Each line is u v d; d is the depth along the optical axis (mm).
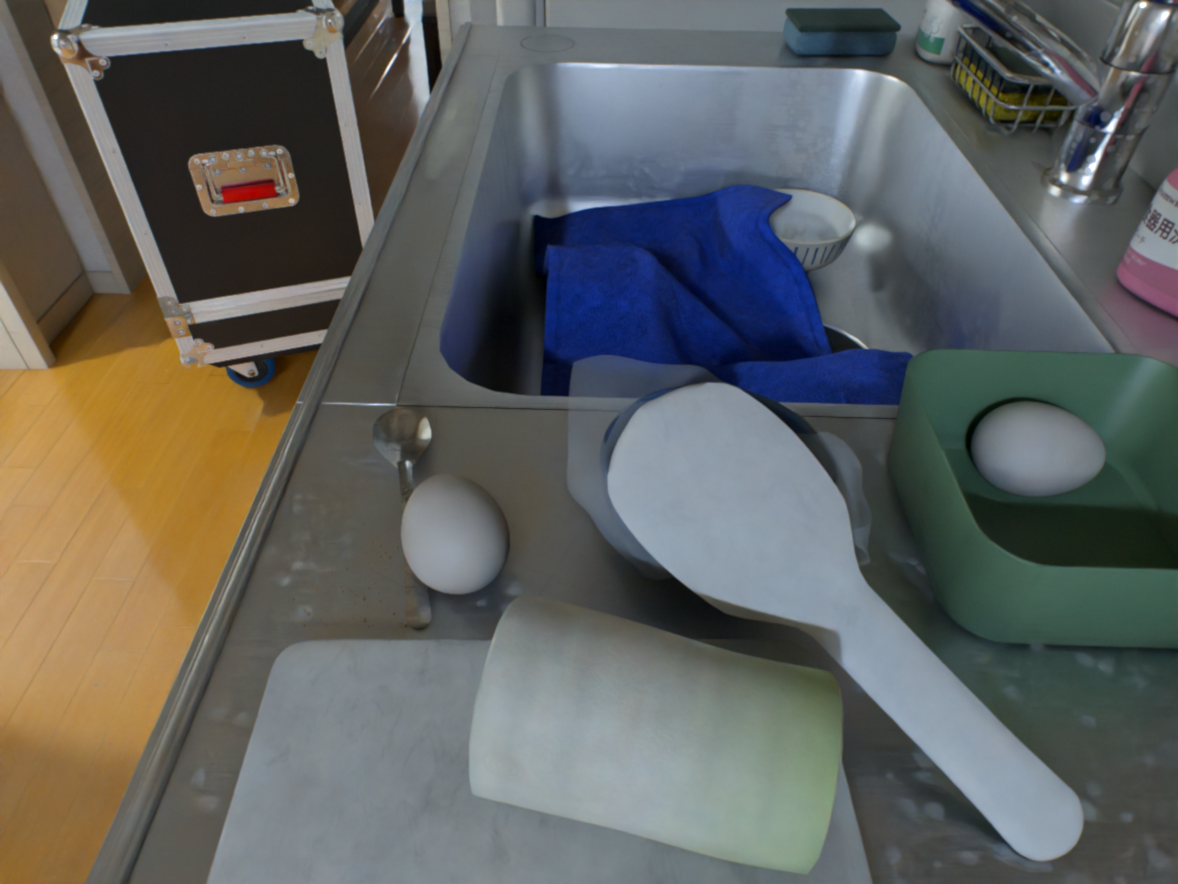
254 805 256
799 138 853
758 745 215
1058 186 601
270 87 1302
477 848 247
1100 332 478
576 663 227
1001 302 585
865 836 263
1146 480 373
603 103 835
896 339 746
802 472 285
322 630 318
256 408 1707
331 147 1395
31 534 1447
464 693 285
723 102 832
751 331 763
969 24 754
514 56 820
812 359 593
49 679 1237
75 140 1790
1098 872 256
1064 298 511
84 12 1262
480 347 605
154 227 1382
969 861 258
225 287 1494
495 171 691
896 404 539
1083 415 386
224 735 286
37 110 1720
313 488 375
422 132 668
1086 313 492
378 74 3190
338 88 1336
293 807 255
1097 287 511
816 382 562
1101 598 288
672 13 992
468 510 310
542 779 223
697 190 893
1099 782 278
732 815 214
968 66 730
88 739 1168
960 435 395
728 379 642
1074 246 549
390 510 365
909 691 267
